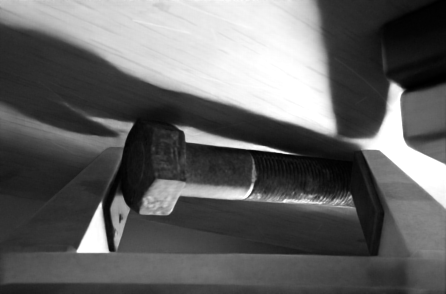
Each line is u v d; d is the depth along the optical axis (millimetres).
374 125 155
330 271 91
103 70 126
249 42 113
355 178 166
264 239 336
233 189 156
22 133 167
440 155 105
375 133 160
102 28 109
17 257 95
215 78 128
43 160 192
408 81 102
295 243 347
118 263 93
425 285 88
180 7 101
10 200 263
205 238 343
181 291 64
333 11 102
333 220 278
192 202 248
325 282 89
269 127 158
